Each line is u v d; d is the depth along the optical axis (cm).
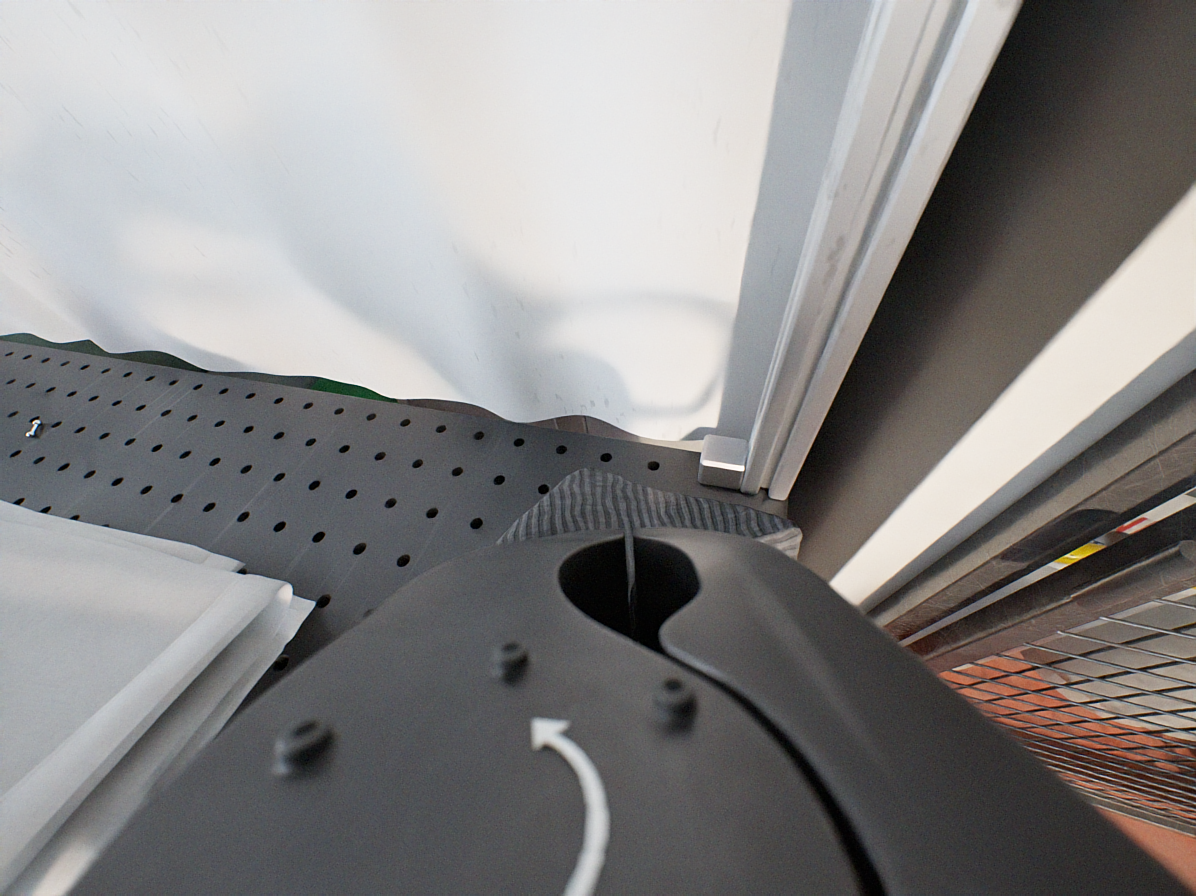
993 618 34.1
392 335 21.7
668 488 19.6
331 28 11.3
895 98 7.6
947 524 33.5
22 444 26.6
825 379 12.9
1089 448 24.3
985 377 25.3
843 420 52.7
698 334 16.0
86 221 21.2
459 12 10.8
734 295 14.6
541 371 20.5
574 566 7.6
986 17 6.6
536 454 21.7
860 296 10.6
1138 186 17.3
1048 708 45.3
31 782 8.1
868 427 43.5
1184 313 18.1
